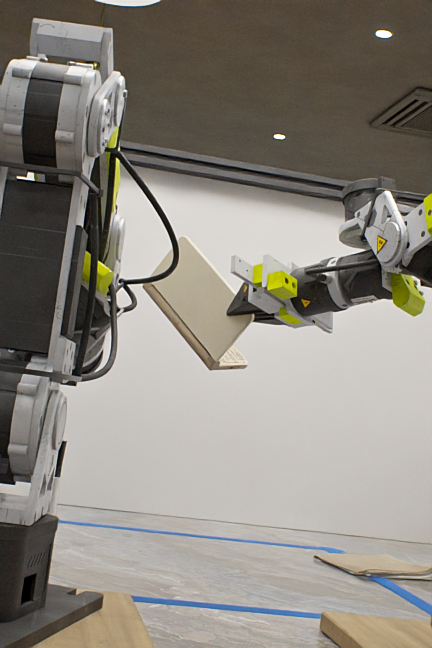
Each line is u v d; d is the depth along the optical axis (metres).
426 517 1.612
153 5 4.847
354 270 1.058
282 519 1.565
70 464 1.504
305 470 1.575
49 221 0.732
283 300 1.105
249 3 4.666
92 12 5.048
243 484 1.555
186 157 1.528
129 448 1.522
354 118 6.272
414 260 0.969
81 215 0.753
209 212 1.562
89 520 1.371
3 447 0.690
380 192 1.070
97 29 0.779
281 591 1.040
